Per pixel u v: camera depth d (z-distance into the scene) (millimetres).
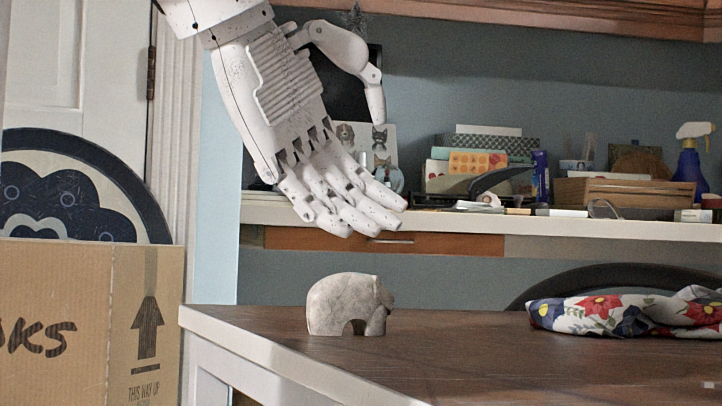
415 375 776
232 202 2584
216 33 961
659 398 718
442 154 3428
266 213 2707
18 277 2023
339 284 1009
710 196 3329
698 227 3003
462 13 3242
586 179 3141
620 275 1807
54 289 2010
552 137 3666
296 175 993
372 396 738
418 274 3553
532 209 3112
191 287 2543
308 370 860
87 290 1998
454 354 910
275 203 2832
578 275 1860
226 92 966
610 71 3717
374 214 1001
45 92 2486
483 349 955
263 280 3428
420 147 3552
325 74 3334
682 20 3431
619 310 1106
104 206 2493
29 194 2455
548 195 3413
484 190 3353
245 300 3414
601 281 1832
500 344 1001
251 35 970
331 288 1006
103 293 1992
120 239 2493
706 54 3806
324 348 914
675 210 3135
